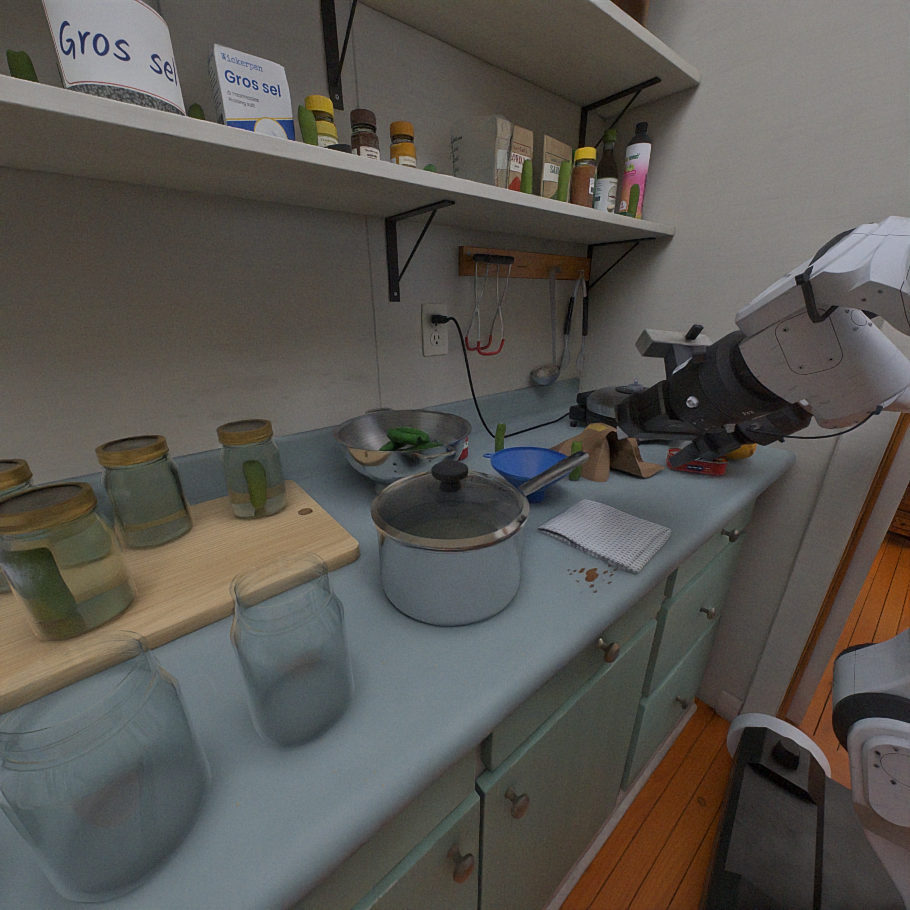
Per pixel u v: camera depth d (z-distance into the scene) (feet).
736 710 3.717
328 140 1.883
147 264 1.851
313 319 2.385
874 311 0.843
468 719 1.074
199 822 0.862
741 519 2.925
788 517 3.087
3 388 1.674
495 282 3.185
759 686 3.496
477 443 3.127
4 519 1.095
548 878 2.350
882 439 2.552
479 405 3.368
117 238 1.765
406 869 1.302
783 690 3.352
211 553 1.672
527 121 2.953
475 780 1.558
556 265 3.484
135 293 1.852
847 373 1.008
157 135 1.229
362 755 0.988
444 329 2.979
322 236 2.289
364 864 1.137
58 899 0.752
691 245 3.175
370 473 2.067
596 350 4.033
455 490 1.444
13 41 1.454
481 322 3.209
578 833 2.492
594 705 2.011
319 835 0.840
